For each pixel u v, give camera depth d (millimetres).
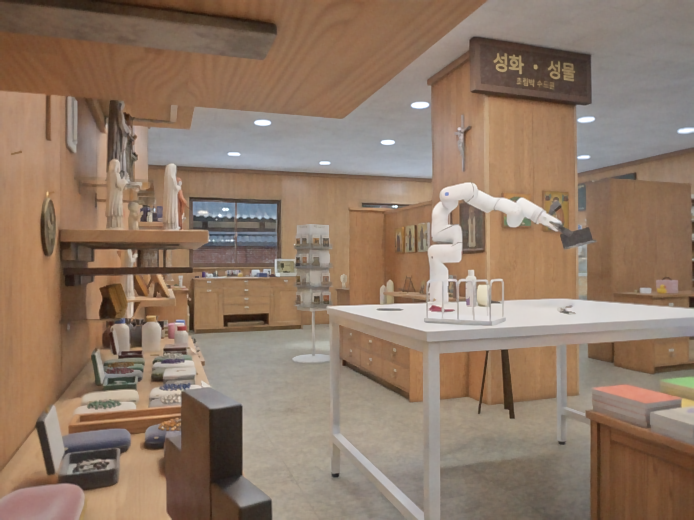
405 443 3229
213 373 5395
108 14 153
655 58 4438
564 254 4339
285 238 9697
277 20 166
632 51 4292
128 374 1144
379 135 7063
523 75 4134
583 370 5390
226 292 8729
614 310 2391
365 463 2302
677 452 1484
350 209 5858
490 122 4121
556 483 2611
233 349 6955
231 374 5340
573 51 4294
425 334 1711
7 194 691
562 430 3169
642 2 3479
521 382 4194
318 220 9901
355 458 2383
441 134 4764
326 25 170
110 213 1111
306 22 168
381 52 192
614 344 5601
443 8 159
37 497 513
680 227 6146
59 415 894
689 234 6192
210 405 231
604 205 5890
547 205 4261
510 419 3709
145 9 156
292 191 9746
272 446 3192
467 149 4359
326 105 256
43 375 893
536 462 2894
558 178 4326
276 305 9004
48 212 915
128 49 187
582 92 4320
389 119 6290
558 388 3190
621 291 5850
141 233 1089
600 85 5117
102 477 598
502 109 4158
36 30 162
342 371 5457
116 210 1110
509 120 4178
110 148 1289
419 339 1751
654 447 1555
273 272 9621
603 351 5913
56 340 1005
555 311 2369
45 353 910
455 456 3000
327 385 4821
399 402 4202
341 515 2298
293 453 3070
